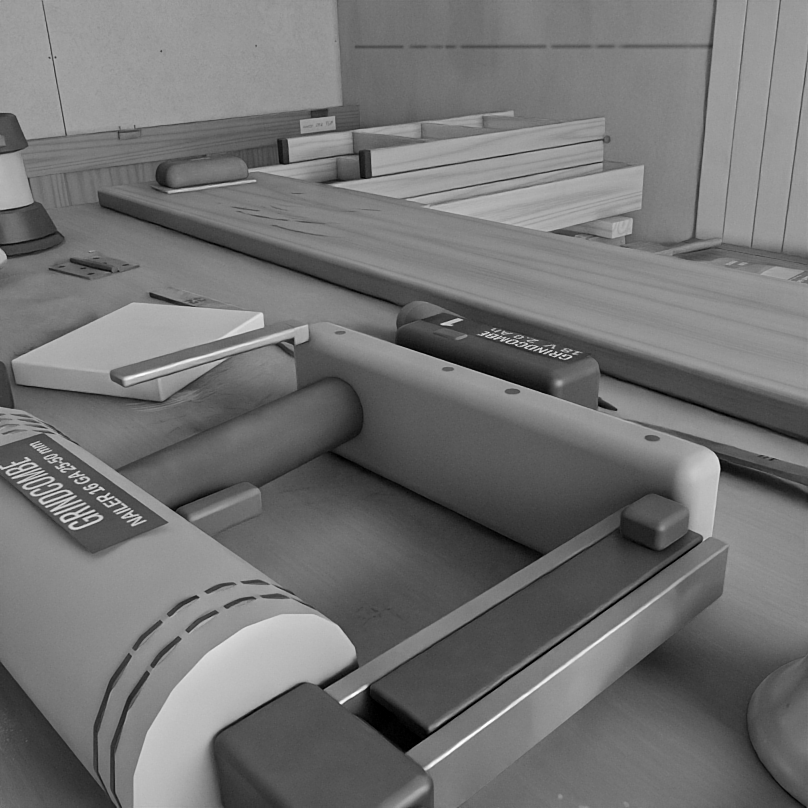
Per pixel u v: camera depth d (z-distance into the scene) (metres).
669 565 0.307
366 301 0.772
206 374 0.625
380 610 0.369
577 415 0.368
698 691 0.318
